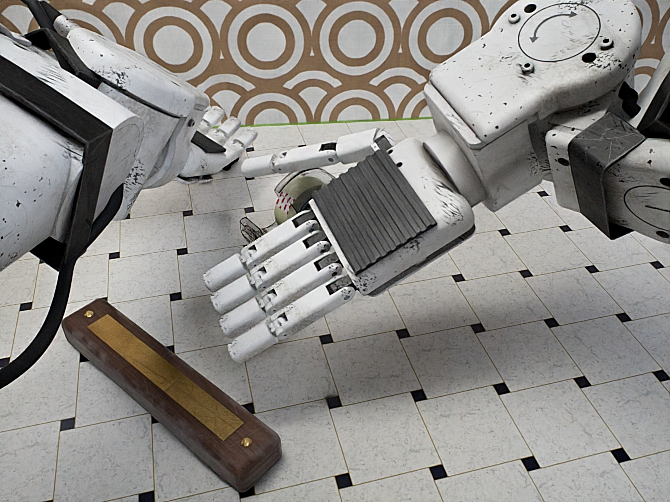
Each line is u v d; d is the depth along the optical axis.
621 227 0.377
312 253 0.402
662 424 0.425
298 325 0.382
